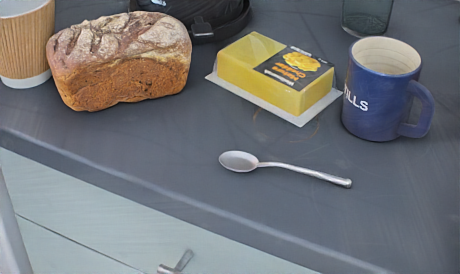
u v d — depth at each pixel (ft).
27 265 3.327
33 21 2.360
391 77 2.120
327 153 2.283
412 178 2.186
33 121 2.405
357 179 2.180
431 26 3.020
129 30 2.305
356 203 2.091
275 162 2.170
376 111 2.225
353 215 2.049
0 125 2.388
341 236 1.979
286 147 2.306
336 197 2.112
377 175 2.197
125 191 2.229
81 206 2.612
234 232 2.082
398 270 1.873
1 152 2.668
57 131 2.360
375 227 2.009
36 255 3.092
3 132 2.383
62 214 2.726
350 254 1.923
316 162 2.245
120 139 2.329
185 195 2.113
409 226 2.012
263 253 2.238
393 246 1.947
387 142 2.335
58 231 2.834
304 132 2.373
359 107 2.254
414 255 1.918
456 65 2.755
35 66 2.510
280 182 2.165
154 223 2.436
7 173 2.749
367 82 2.169
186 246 2.429
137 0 2.902
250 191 2.130
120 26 2.290
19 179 2.728
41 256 3.071
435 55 2.814
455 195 2.121
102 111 2.457
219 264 2.400
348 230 1.999
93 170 2.245
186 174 2.190
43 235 2.928
